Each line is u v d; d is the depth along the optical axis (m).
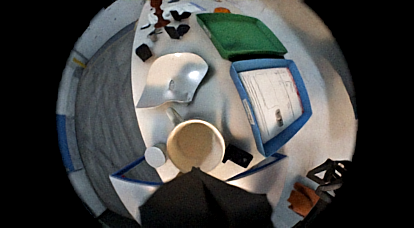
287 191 0.470
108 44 1.023
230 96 0.238
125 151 1.003
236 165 0.227
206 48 0.243
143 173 1.009
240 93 0.222
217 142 0.168
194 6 0.263
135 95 0.214
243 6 0.281
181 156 0.163
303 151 0.348
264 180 0.300
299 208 0.146
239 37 0.258
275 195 0.302
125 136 1.022
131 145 1.024
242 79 0.236
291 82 0.262
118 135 1.006
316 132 0.246
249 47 0.257
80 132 0.789
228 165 0.225
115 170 0.934
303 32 0.113
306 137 0.323
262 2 0.153
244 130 0.235
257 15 0.268
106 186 0.820
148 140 0.210
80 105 0.831
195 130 0.216
